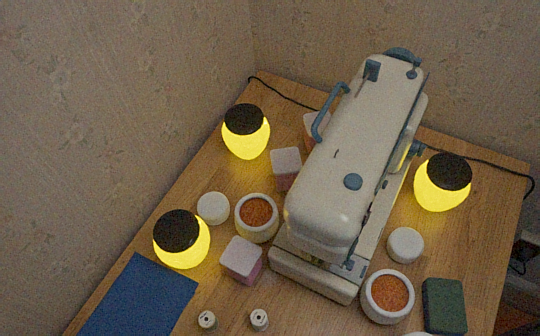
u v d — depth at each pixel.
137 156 0.768
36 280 0.647
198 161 0.905
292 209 0.523
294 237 0.566
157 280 0.760
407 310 0.639
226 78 0.971
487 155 0.877
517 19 0.666
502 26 0.687
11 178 0.530
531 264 1.190
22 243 0.591
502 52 0.723
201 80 0.871
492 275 0.736
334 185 0.525
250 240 0.761
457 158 0.745
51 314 0.716
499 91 0.788
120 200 0.773
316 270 0.671
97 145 0.655
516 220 0.792
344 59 0.919
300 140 0.923
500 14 0.673
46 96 0.530
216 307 0.730
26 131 0.523
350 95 0.613
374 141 0.560
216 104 0.977
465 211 0.808
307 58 0.973
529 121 0.809
